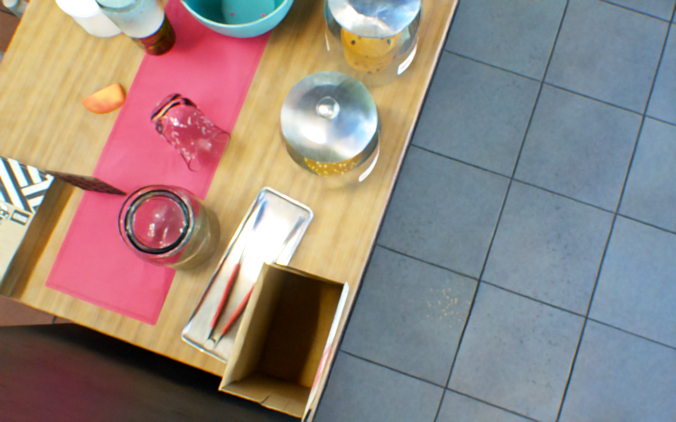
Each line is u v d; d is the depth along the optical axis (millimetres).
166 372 912
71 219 941
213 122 965
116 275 925
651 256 1833
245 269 923
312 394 715
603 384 1772
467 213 1859
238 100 971
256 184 948
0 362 664
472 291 1819
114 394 697
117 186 948
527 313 1807
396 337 1798
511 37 1954
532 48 1948
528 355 1787
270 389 763
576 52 1943
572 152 1889
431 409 1764
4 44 1960
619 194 1866
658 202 1861
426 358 1788
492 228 1850
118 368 830
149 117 967
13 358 697
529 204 1862
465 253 1838
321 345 906
